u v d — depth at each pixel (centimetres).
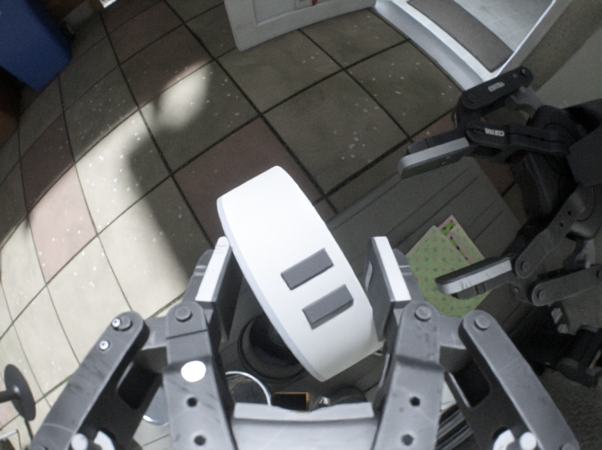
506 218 48.8
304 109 116.8
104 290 101.2
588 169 9.3
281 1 105.5
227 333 9.3
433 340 6.7
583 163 9.6
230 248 10.4
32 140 119.0
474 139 12.4
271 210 11.1
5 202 110.9
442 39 127.6
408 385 5.2
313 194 108.7
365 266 11.9
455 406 41.7
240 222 11.1
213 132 115.1
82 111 120.9
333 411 5.4
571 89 55.3
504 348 6.2
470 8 136.6
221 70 122.5
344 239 48.3
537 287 10.9
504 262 11.6
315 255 9.9
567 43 57.6
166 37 130.0
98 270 103.0
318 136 113.9
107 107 120.4
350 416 5.3
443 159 13.3
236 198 12.3
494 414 5.3
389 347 8.5
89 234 106.2
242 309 46.0
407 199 49.7
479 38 128.7
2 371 88.6
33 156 116.6
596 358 31.2
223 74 121.9
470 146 12.9
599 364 25.1
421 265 46.4
